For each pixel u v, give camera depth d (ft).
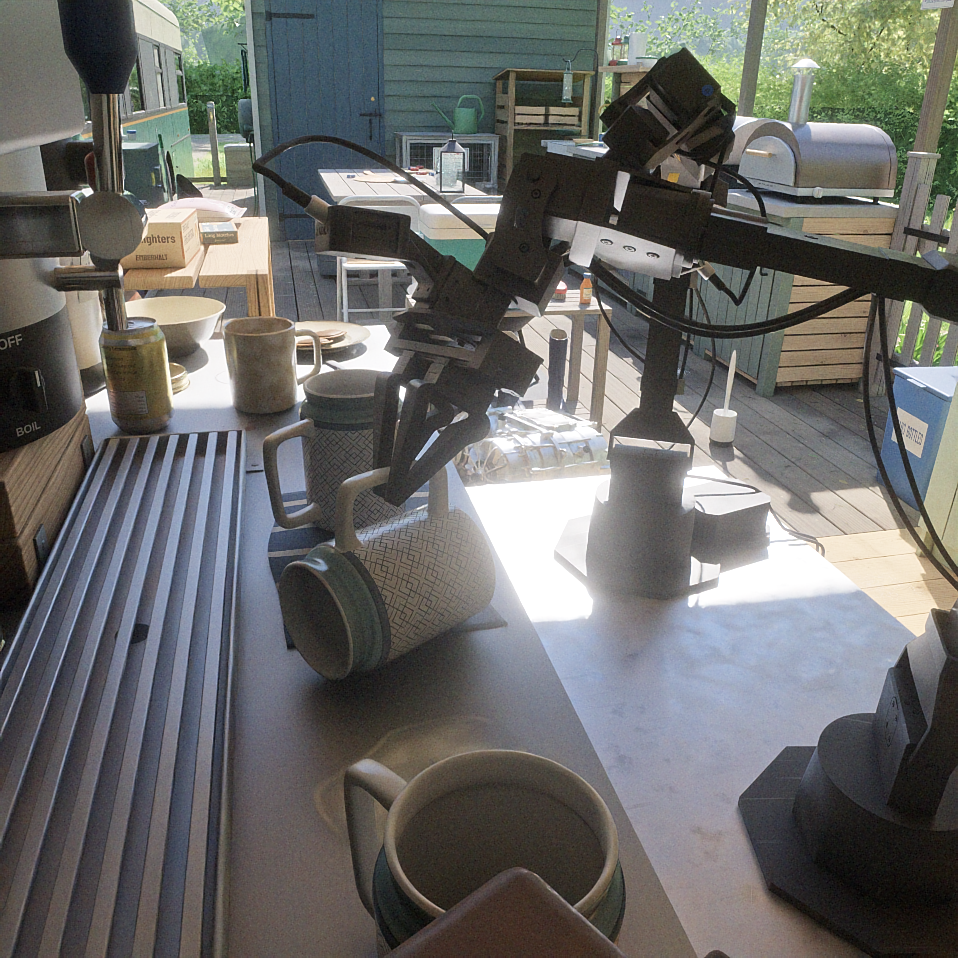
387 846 0.879
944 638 1.898
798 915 1.960
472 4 22.350
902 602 7.447
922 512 2.050
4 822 1.287
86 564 1.993
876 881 1.946
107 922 1.137
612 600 3.185
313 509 2.245
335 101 22.584
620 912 0.891
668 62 2.119
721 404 12.119
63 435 2.319
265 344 2.993
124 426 2.893
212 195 33.494
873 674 2.803
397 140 23.185
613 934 0.869
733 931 1.920
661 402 3.297
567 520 3.705
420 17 22.178
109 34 0.807
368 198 12.535
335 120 22.783
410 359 1.744
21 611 1.929
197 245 4.632
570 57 23.491
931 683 1.848
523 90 23.577
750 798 2.256
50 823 1.360
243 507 2.364
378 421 1.749
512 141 22.546
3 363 1.886
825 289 11.938
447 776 0.999
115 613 1.911
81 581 1.925
